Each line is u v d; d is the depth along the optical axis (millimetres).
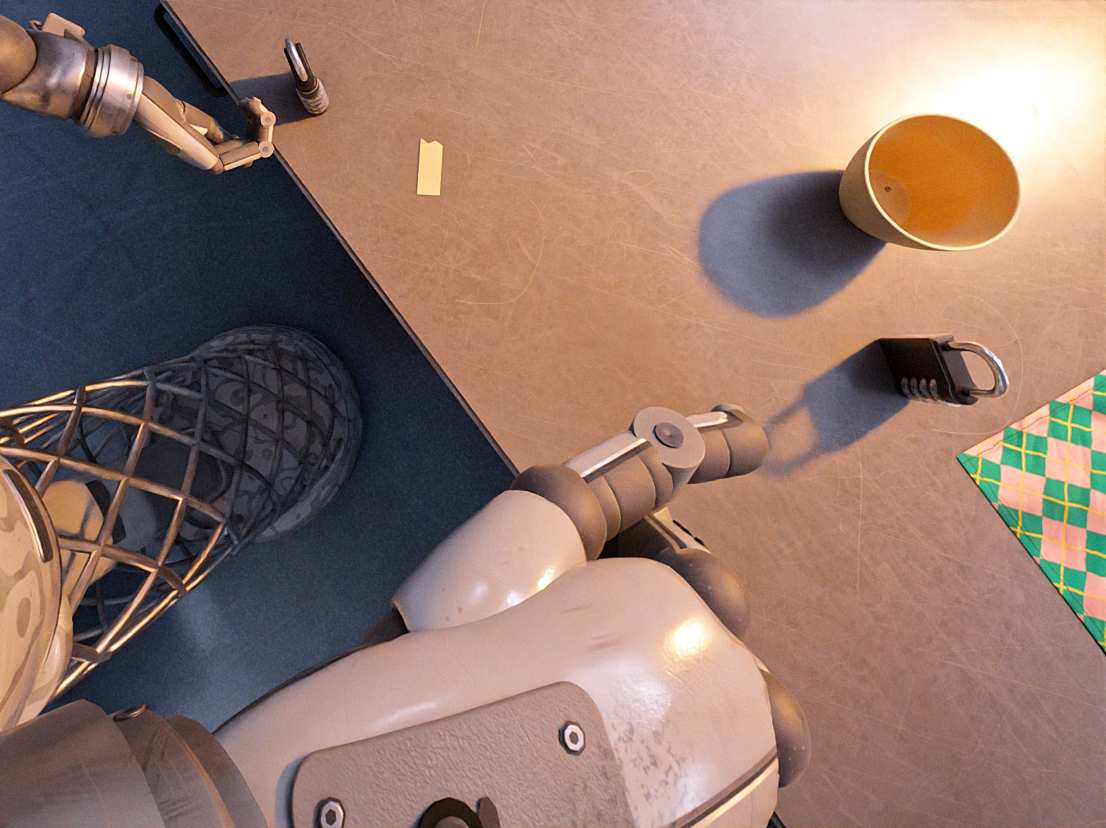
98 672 1224
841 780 412
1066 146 496
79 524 684
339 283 1367
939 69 519
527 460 473
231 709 1191
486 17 563
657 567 100
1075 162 492
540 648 86
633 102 533
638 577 97
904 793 408
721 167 514
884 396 464
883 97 517
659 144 522
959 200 461
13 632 303
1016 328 468
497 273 508
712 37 541
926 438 455
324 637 1207
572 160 525
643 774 78
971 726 413
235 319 1367
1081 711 411
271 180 1436
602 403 478
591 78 541
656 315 490
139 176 1465
